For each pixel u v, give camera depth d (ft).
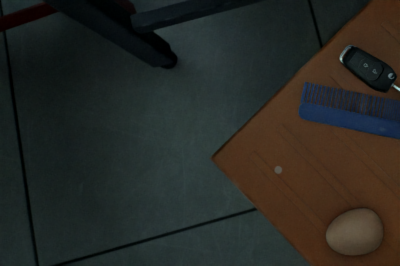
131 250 3.206
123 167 3.314
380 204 1.816
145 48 2.952
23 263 3.199
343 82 1.904
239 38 3.483
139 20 2.724
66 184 3.295
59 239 3.226
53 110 3.395
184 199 3.269
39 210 3.264
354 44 1.938
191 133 3.354
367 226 1.670
